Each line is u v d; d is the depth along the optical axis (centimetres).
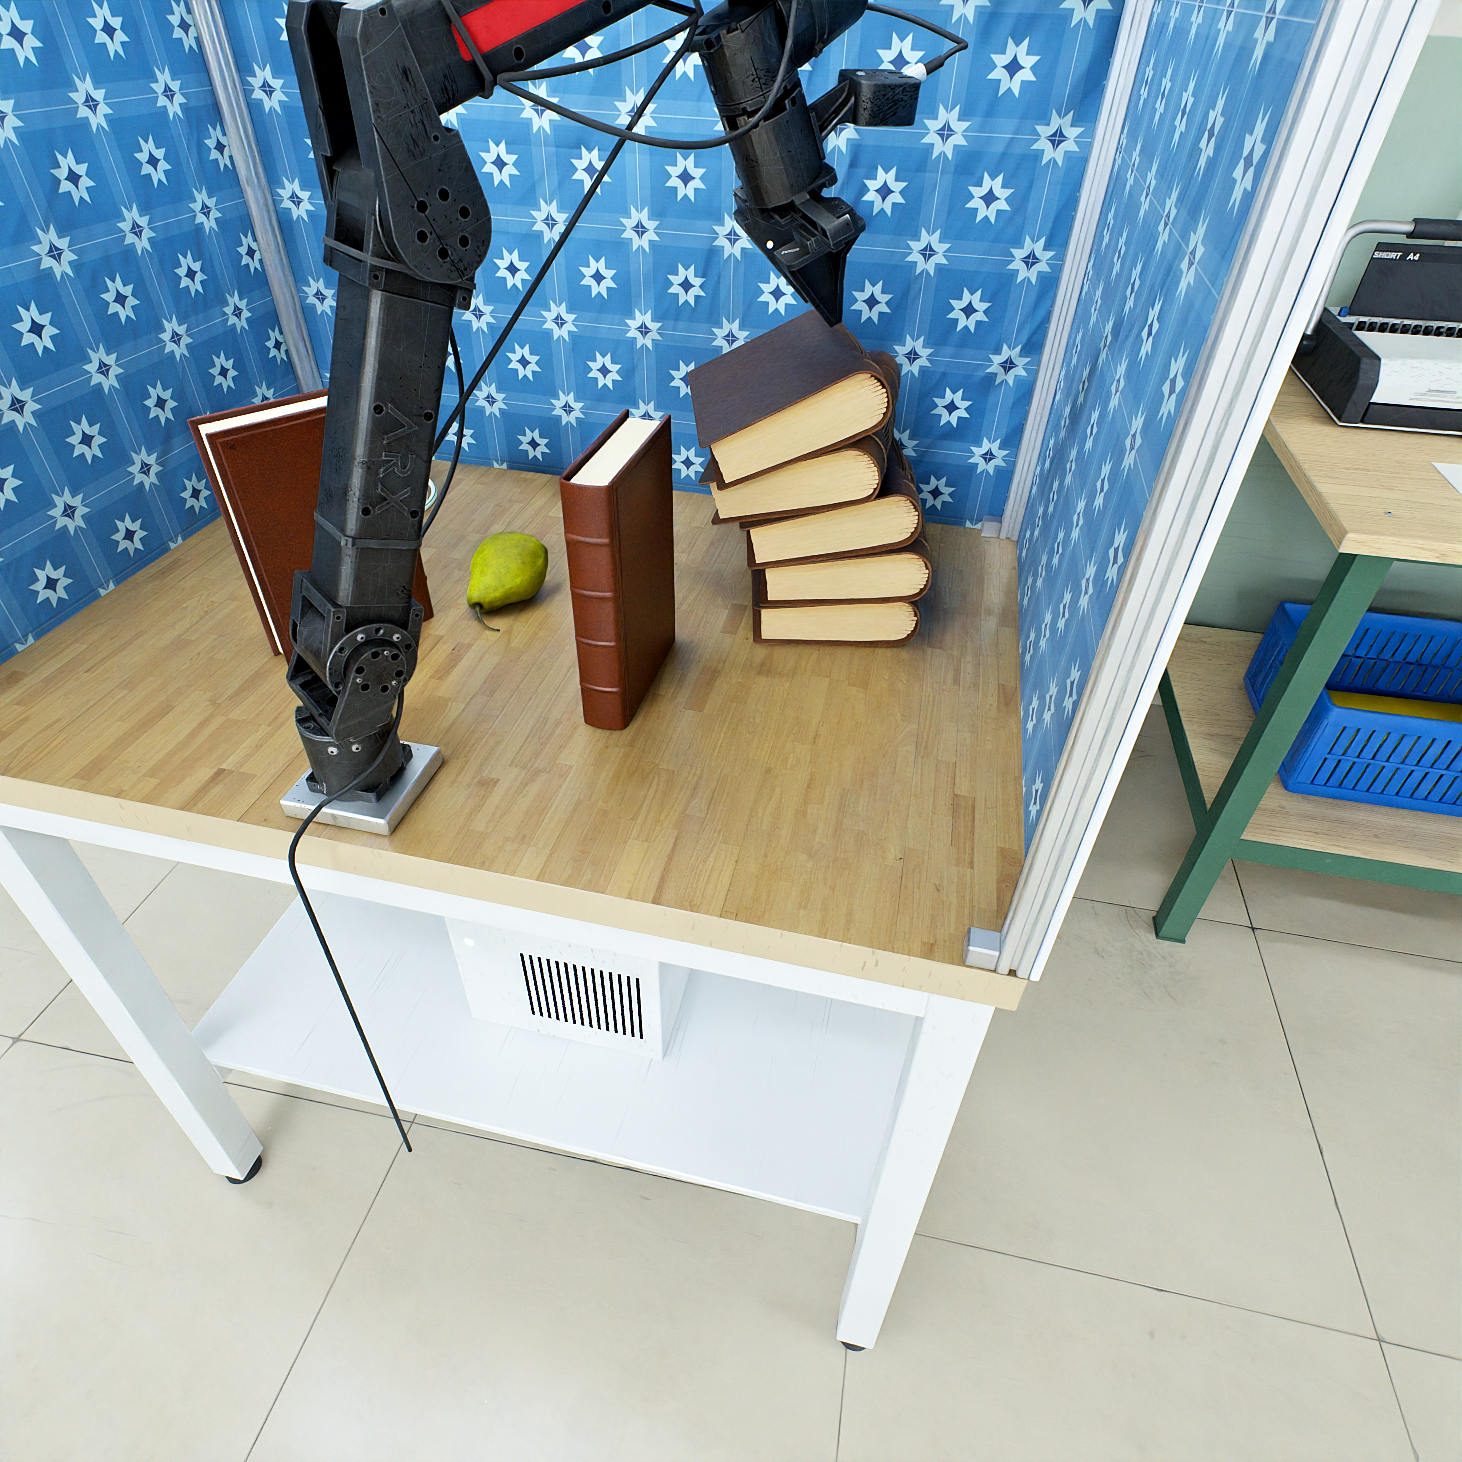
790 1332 105.1
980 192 82.3
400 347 50.8
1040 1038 134.9
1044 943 53.6
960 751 72.4
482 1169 118.2
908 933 58.5
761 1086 103.2
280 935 117.5
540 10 47.3
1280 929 151.7
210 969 140.5
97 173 79.5
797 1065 105.3
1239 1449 98.2
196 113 88.5
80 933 84.2
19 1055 129.1
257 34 87.8
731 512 77.3
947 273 86.9
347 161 48.4
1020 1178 119.1
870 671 80.5
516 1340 103.8
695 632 84.5
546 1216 114.0
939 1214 115.4
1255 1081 130.6
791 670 80.3
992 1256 111.8
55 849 80.1
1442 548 98.5
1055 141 78.8
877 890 61.2
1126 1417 99.9
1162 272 51.8
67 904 82.3
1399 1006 141.0
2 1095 124.6
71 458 81.3
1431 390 118.2
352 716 59.0
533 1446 96.6
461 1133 121.9
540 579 85.5
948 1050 64.1
